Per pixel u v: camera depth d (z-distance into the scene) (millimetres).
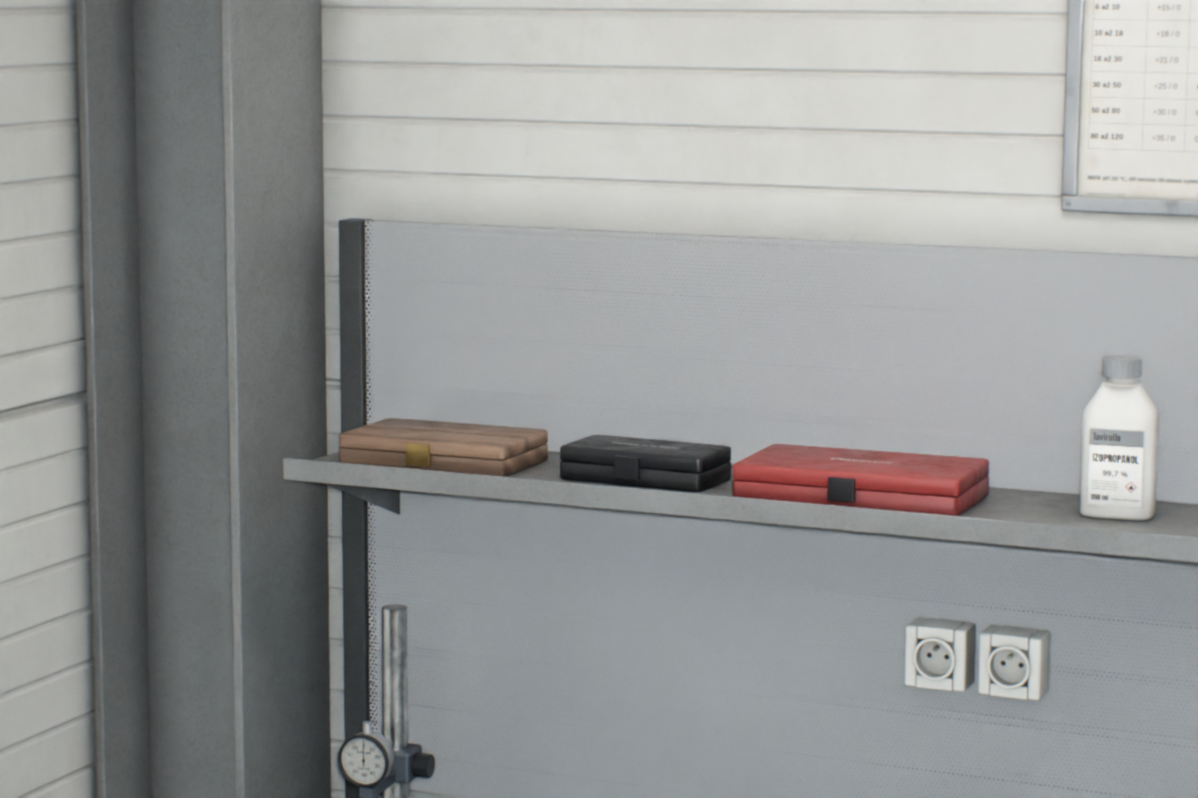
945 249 2835
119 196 3102
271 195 3045
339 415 3198
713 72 2948
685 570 2996
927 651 2861
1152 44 2743
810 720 3006
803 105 2909
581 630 3060
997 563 2848
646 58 2975
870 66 2872
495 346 3067
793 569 2943
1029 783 2880
